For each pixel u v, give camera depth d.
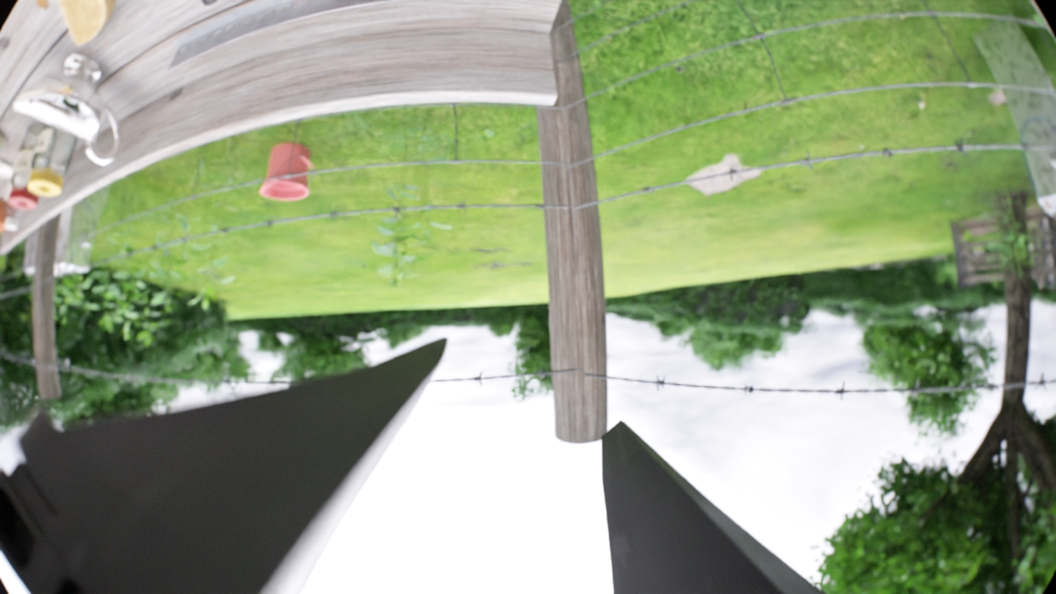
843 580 1.309
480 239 4.825
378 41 0.280
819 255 6.821
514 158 2.255
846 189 2.323
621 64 1.216
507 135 1.901
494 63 0.304
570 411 0.565
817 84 1.017
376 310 37.290
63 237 0.438
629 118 1.670
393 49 0.284
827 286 10.827
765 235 4.827
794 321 12.474
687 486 0.068
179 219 2.095
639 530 0.069
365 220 3.380
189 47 0.171
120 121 0.191
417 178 2.422
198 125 0.234
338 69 0.272
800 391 0.301
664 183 2.702
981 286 3.399
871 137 1.293
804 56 0.876
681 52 1.077
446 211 3.432
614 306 33.268
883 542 1.197
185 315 6.656
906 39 0.419
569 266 0.568
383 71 0.282
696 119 1.652
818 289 11.176
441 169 2.350
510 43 0.308
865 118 1.139
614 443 0.094
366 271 6.920
